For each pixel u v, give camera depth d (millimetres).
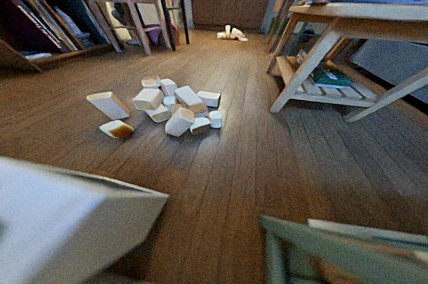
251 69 1030
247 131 511
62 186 118
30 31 826
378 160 432
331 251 123
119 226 158
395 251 182
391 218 310
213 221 293
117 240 165
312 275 193
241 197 332
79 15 1024
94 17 1069
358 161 427
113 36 1146
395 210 324
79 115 544
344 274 185
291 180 370
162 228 280
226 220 296
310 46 1795
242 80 868
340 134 518
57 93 663
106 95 443
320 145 471
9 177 122
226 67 1043
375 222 303
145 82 526
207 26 2526
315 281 190
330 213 313
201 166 392
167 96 600
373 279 90
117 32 1568
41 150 413
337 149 461
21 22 783
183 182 356
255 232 281
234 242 268
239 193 339
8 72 824
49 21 833
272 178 373
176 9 2337
